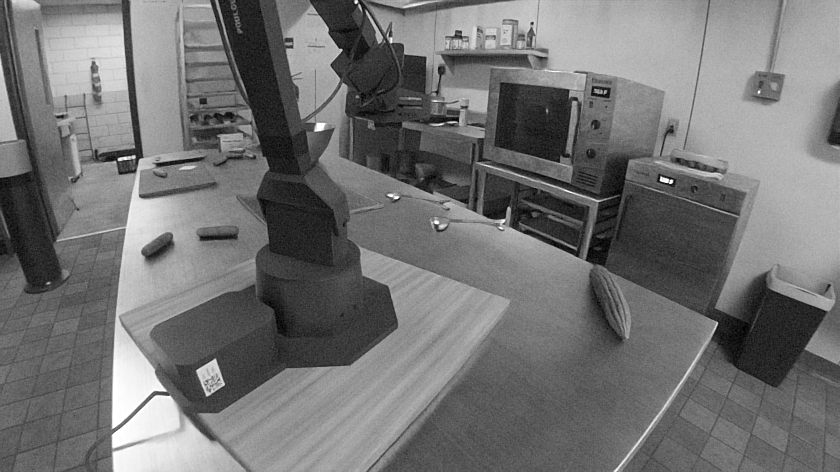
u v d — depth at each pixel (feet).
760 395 4.612
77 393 4.052
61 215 9.027
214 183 3.346
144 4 7.636
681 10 5.686
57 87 15.934
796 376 4.915
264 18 0.851
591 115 5.354
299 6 10.130
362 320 1.439
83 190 12.683
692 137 6.159
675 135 6.420
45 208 7.857
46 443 3.262
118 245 8.379
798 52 4.360
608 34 7.013
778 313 4.581
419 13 11.676
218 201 2.920
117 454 0.830
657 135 6.729
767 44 4.700
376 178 3.774
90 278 6.800
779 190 5.059
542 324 1.607
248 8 0.838
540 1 8.099
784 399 4.469
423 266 2.074
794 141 4.719
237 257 2.031
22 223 5.564
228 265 1.937
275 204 1.334
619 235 5.571
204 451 0.903
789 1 4.253
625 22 6.638
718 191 4.314
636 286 1.949
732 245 4.560
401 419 1.037
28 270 5.871
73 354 4.706
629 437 1.018
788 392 4.591
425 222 2.699
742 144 5.432
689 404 4.598
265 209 1.349
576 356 1.403
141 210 2.648
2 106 6.393
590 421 1.091
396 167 12.871
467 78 10.662
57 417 3.626
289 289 1.234
